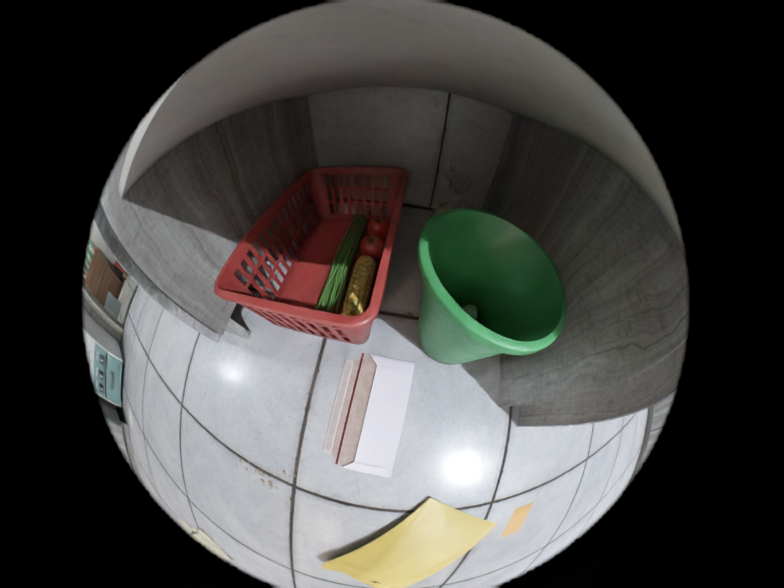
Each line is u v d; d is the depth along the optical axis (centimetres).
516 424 26.4
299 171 39.7
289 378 31.3
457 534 12.8
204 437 20.6
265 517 13.2
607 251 9.4
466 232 24.6
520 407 27.7
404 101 27.8
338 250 43.1
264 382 30.4
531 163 22.3
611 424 16.6
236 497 14.1
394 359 33.7
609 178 5.6
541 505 12.0
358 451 25.1
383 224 44.9
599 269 11.1
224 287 23.2
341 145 41.6
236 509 11.5
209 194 16.9
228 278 24.1
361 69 8.8
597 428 18.9
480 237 25.1
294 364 32.8
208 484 12.8
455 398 30.2
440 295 15.1
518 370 26.1
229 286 24.5
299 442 25.4
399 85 22.0
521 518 11.6
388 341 35.7
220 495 12.3
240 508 12.3
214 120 8.1
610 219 7.9
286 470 21.8
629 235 5.3
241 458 21.0
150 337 29.6
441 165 43.3
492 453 23.9
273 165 29.4
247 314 37.6
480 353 19.1
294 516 15.5
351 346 35.1
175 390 24.1
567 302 17.1
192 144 8.2
